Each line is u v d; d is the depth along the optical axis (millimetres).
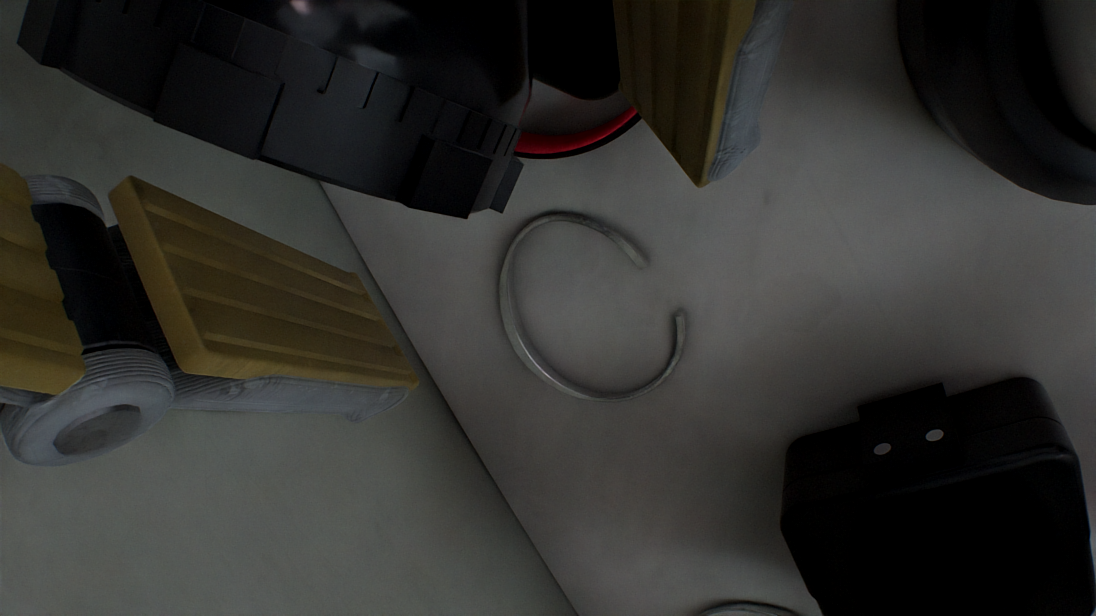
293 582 173
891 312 178
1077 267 155
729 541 233
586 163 189
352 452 205
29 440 54
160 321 64
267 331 76
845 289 180
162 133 176
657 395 216
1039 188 122
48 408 52
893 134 158
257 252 88
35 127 144
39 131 144
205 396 70
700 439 218
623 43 100
